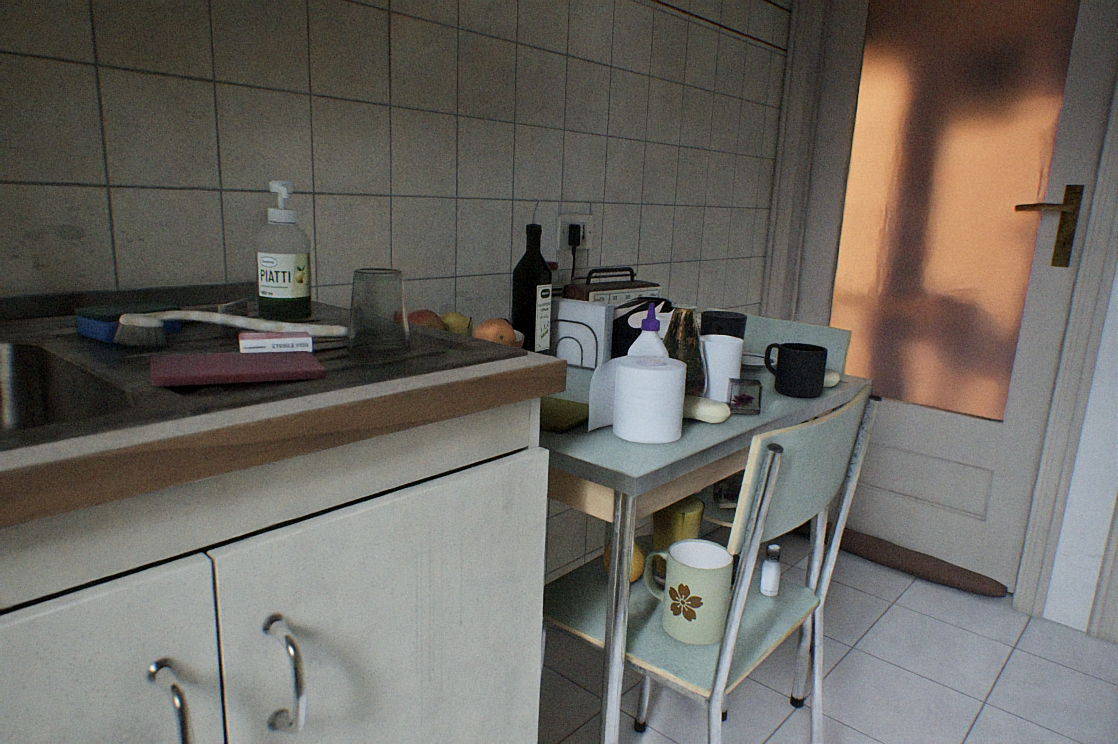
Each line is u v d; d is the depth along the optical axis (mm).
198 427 570
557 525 1896
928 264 2243
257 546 633
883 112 2263
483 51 1445
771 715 1645
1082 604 2028
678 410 1061
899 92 2226
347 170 1275
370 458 727
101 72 983
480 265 1540
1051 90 1982
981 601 2167
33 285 970
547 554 1888
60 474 493
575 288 1631
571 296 1640
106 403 696
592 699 1671
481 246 1533
